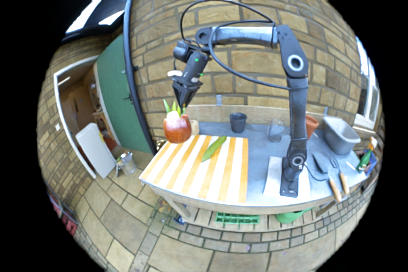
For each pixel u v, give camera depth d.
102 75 1.154
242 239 0.675
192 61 0.307
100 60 0.994
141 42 0.570
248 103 0.672
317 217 0.430
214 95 0.704
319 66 0.385
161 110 0.859
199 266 0.440
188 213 0.719
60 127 0.514
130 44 0.557
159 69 0.678
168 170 0.448
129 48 0.559
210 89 0.687
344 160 0.287
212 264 0.460
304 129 0.227
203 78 0.658
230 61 0.567
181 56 0.317
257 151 0.502
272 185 0.328
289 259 0.290
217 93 0.692
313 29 0.252
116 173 1.396
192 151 0.544
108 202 0.902
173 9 0.403
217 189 0.360
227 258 0.509
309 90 0.498
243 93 0.651
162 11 0.413
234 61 0.560
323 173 0.293
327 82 0.408
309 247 0.284
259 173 0.397
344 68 0.263
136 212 0.899
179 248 0.610
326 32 0.198
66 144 0.649
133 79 0.705
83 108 2.202
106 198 0.946
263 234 0.666
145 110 0.901
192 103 0.766
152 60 0.645
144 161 1.672
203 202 0.346
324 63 0.353
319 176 0.298
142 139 1.685
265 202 0.291
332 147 0.376
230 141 0.585
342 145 0.297
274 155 0.464
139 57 0.645
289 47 0.151
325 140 0.455
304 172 0.333
